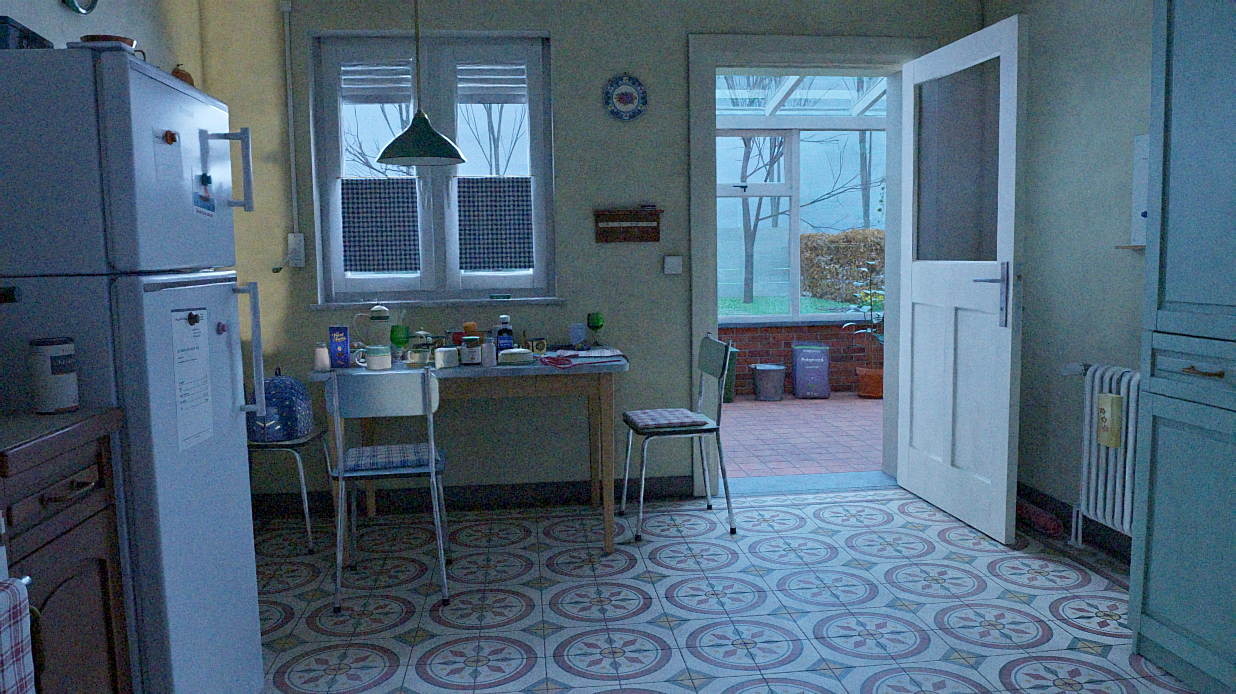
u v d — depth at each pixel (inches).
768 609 115.64
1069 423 144.83
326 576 130.18
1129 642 102.95
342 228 161.67
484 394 134.07
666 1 160.59
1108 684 93.15
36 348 61.66
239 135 85.53
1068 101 142.23
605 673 98.72
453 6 156.59
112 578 65.22
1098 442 125.41
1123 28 128.22
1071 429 144.32
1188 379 90.45
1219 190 85.02
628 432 156.18
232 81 153.75
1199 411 88.45
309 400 145.96
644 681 96.71
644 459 144.40
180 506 72.09
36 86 63.50
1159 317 93.88
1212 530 87.12
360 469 119.41
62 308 65.28
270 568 133.78
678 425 145.08
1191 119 88.32
